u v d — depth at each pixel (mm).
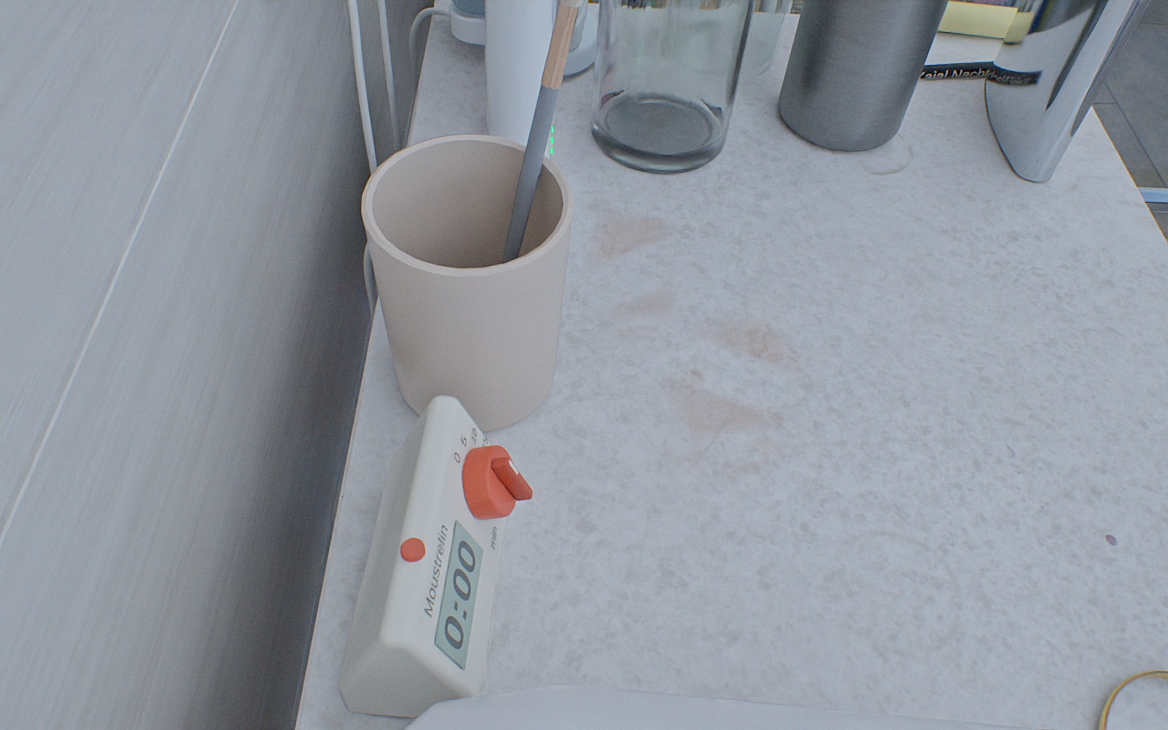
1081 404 404
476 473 304
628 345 411
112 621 271
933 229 470
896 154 506
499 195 363
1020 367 416
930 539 359
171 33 296
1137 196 495
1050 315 437
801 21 477
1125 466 385
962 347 421
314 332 496
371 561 310
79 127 240
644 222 461
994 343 424
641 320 421
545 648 323
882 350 417
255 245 389
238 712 392
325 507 538
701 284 437
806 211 473
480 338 327
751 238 458
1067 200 490
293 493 466
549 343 357
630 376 400
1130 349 426
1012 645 334
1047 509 370
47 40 224
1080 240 471
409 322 329
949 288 444
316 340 501
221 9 339
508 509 312
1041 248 465
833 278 444
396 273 311
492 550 318
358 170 593
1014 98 499
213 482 350
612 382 398
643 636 328
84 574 253
